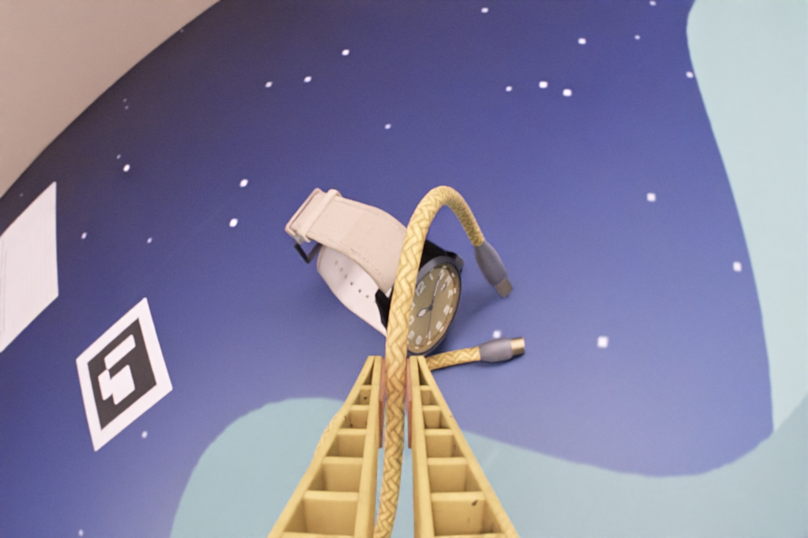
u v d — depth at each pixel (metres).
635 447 0.224
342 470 0.103
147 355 0.327
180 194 0.384
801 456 0.190
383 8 0.419
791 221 0.241
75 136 0.489
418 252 0.159
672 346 0.238
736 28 0.314
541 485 0.231
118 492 0.289
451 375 0.267
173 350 0.322
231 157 0.384
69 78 0.474
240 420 0.288
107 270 0.375
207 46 0.475
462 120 0.337
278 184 0.357
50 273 0.399
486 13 0.382
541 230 0.287
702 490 0.204
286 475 0.267
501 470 0.240
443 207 0.311
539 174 0.303
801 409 0.199
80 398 0.330
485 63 0.356
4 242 0.454
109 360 0.335
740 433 0.208
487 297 0.279
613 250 0.270
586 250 0.274
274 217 0.344
